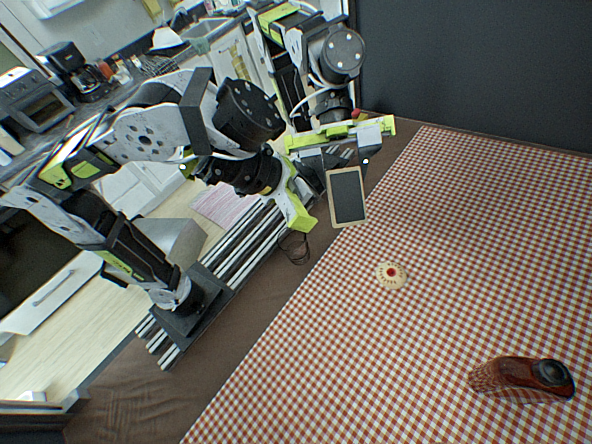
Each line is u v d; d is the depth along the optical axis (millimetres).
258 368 614
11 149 1650
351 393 542
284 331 649
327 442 506
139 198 2266
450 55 763
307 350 611
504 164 776
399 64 871
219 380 620
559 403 461
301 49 408
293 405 555
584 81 631
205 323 674
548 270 586
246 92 257
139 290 1974
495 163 785
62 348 1841
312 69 406
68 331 1913
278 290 718
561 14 577
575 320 522
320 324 637
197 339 688
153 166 2259
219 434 557
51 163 302
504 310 562
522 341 524
